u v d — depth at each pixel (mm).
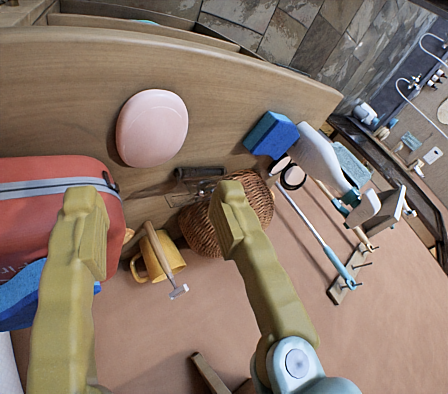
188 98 167
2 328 88
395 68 2234
